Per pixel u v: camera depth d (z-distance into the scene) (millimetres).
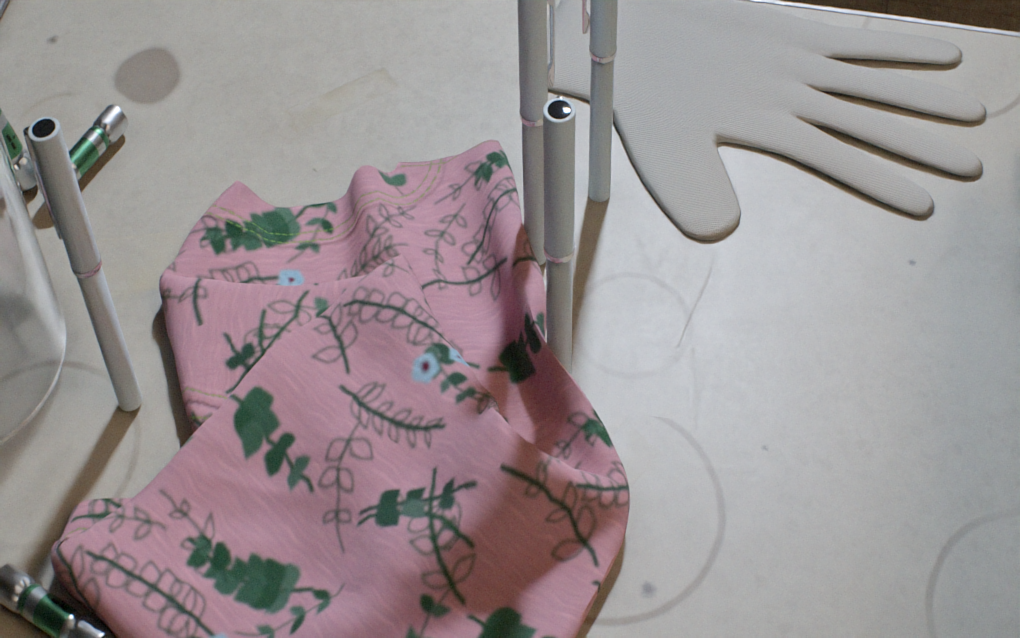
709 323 612
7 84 714
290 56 719
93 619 523
